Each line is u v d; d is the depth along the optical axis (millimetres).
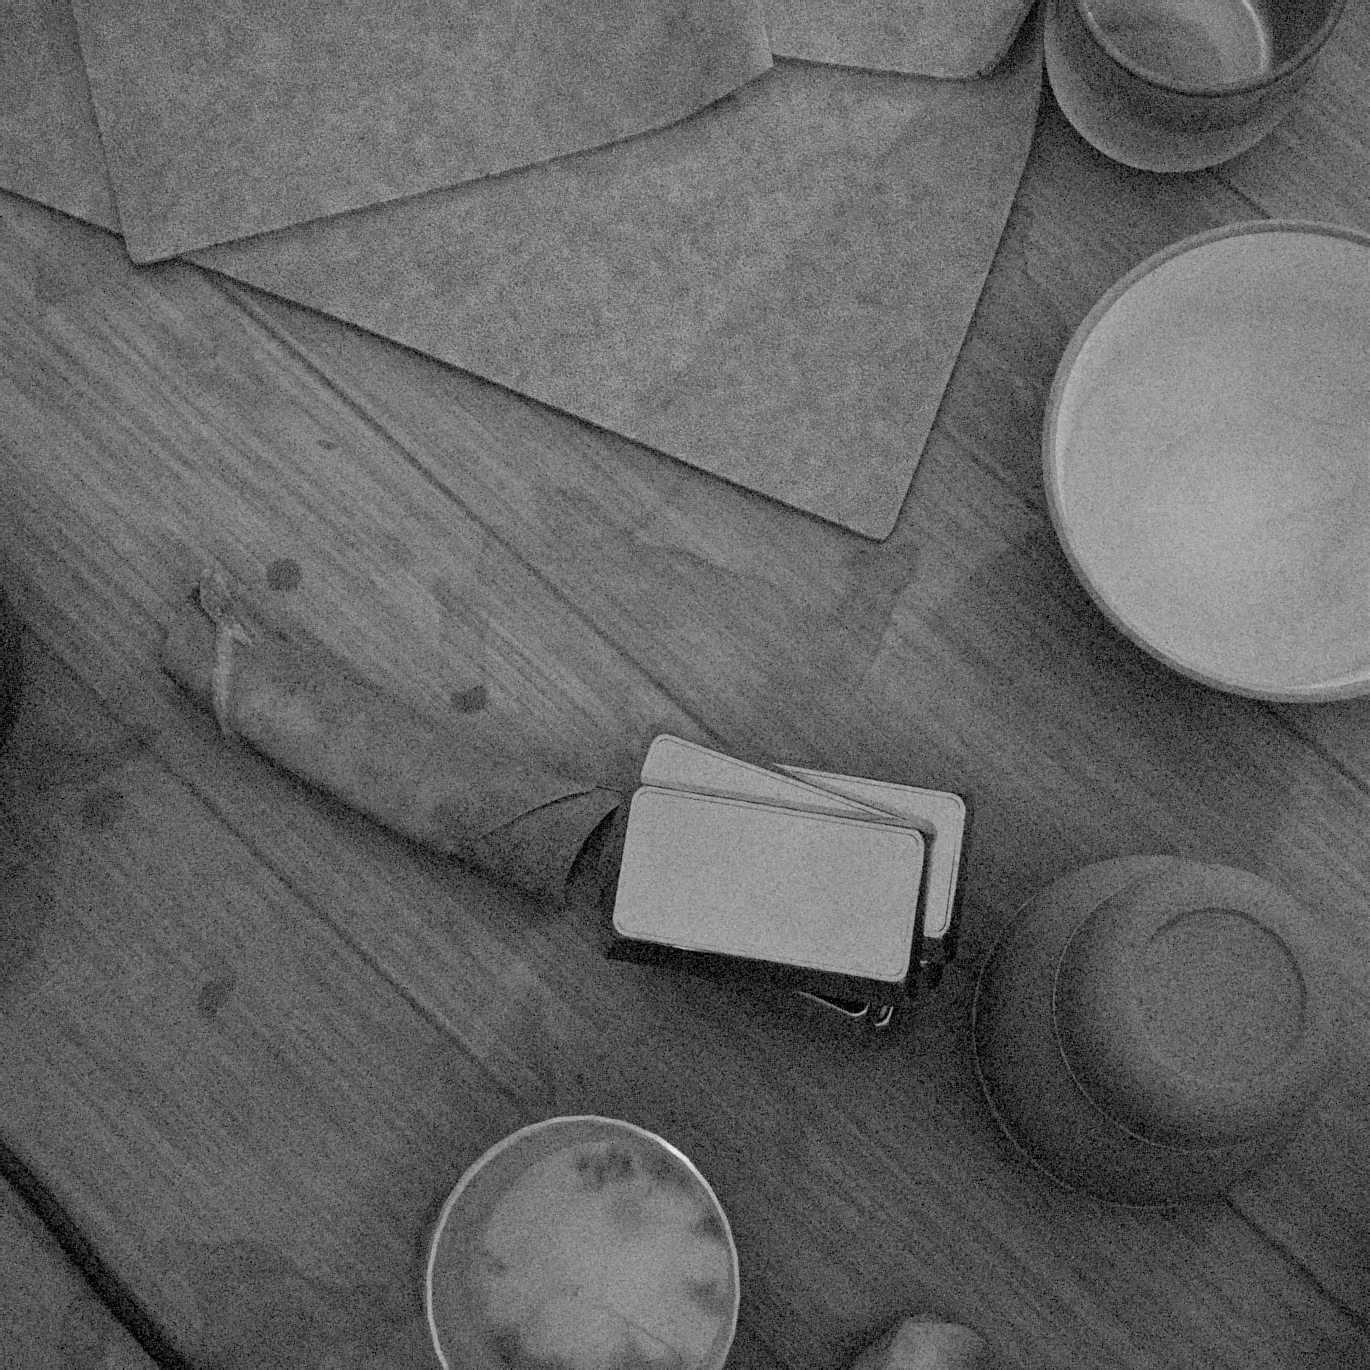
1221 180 706
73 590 686
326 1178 646
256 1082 652
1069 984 544
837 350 695
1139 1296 634
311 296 702
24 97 719
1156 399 676
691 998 655
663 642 678
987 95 711
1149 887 536
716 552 684
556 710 674
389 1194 645
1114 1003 528
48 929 664
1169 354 672
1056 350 696
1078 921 581
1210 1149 555
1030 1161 625
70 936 663
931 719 671
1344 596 665
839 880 567
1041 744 669
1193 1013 528
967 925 658
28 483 694
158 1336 630
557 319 698
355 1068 653
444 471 692
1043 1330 633
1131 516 675
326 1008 657
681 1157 532
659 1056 651
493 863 646
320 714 650
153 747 675
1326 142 708
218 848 668
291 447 694
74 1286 641
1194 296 656
